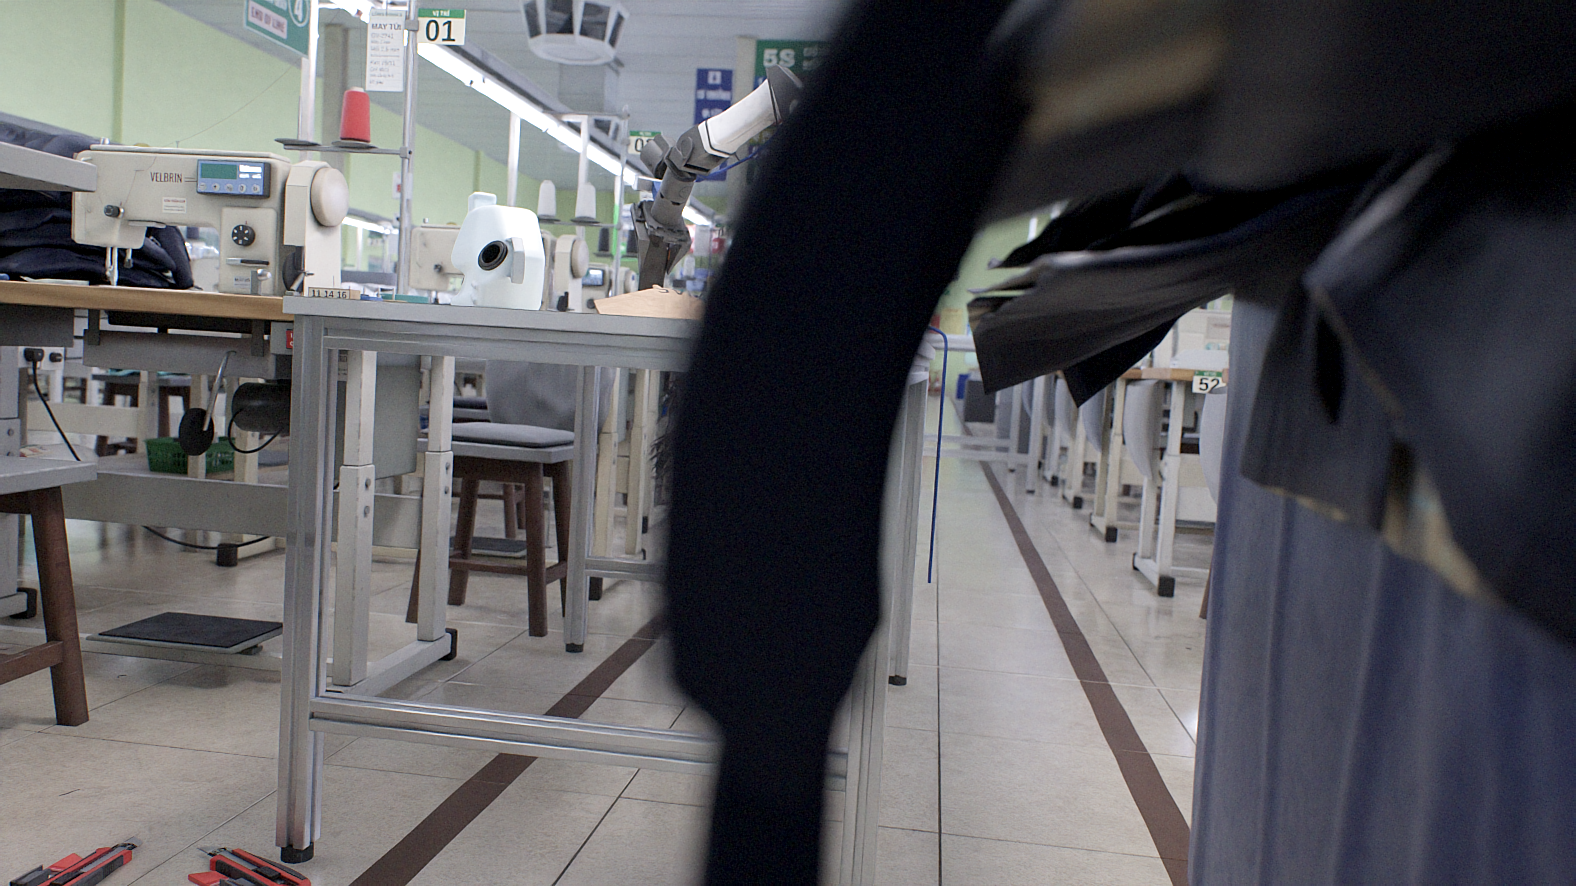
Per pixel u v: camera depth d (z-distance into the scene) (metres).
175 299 2.031
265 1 4.075
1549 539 0.282
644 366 1.433
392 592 3.188
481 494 4.272
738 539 0.136
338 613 2.104
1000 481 7.555
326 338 1.490
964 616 3.348
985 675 2.713
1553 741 0.405
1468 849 0.468
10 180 1.334
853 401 0.137
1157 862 1.719
